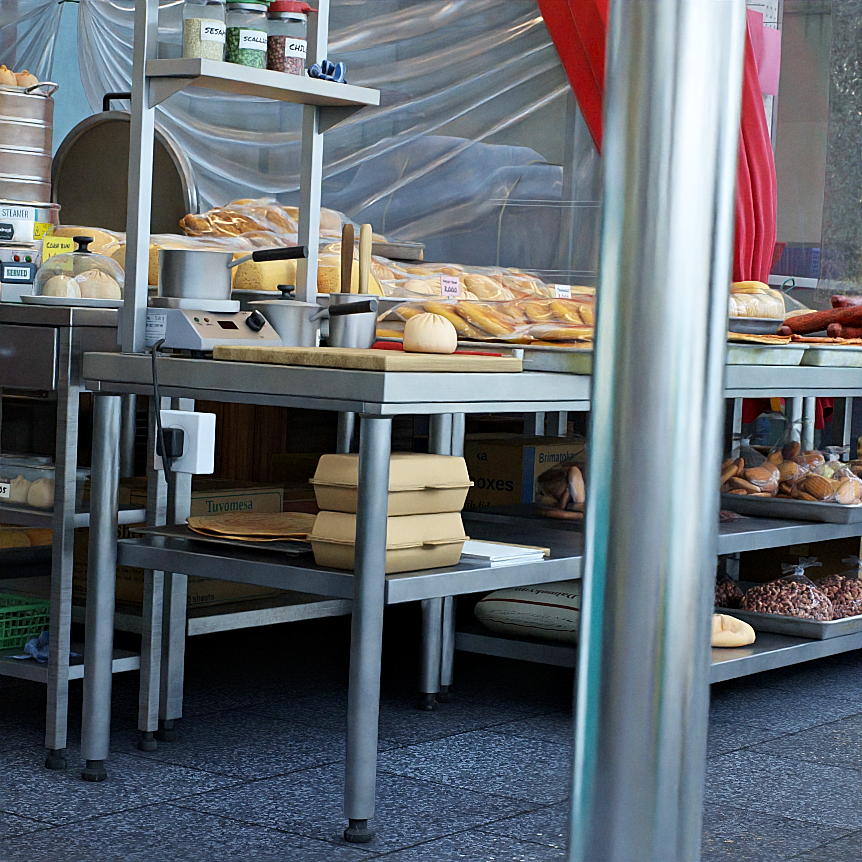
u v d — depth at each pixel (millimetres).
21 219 3882
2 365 3272
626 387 796
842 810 3204
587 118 6053
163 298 3125
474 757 3463
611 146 801
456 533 3045
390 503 2918
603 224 806
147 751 3392
